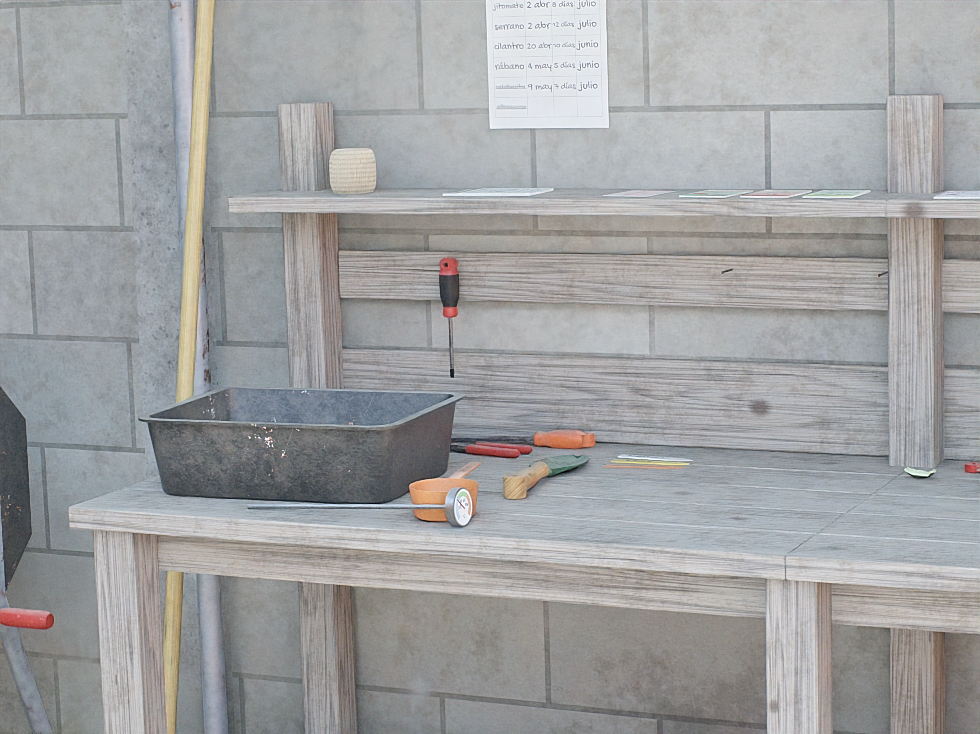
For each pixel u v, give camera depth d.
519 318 4.006
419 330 4.086
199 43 3.949
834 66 3.722
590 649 4.040
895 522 3.284
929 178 3.594
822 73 3.731
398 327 4.101
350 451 3.490
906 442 3.668
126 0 4.230
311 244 4.045
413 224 4.061
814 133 3.751
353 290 4.087
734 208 3.591
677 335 3.894
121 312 4.329
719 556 3.144
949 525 3.254
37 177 4.362
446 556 3.417
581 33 3.883
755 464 3.729
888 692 3.833
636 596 3.304
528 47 3.924
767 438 3.835
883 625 3.163
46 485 4.452
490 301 4.023
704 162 3.832
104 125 4.286
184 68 4.113
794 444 3.817
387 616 4.193
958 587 3.017
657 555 3.180
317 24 4.081
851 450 3.780
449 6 3.976
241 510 3.501
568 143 3.924
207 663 4.266
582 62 3.889
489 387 4.025
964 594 3.111
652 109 3.855
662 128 3.853
